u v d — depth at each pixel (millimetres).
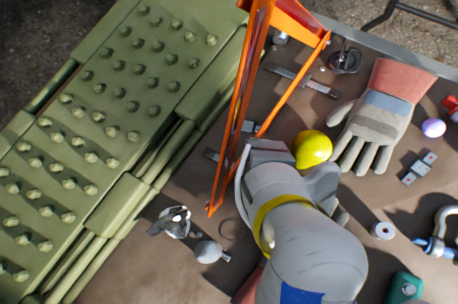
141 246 647
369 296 575
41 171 626
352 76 695
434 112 653
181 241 641
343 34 724
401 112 627
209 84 635
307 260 243
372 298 574
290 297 251
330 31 732
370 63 698
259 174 403
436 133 613
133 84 656
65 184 595
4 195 621
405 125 626
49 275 594
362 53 684
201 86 636
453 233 588
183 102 631
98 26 707
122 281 633
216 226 641
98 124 640
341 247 248
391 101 634
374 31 1406
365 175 634
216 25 671
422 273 576
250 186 397
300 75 655
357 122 634
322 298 244
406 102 635
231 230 635
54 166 608
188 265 626
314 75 706
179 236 632
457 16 1380
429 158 623
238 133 485
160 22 685
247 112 700
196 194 663
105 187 601
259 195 369
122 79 662
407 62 651
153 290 621
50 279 616
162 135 672
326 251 244
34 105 677
